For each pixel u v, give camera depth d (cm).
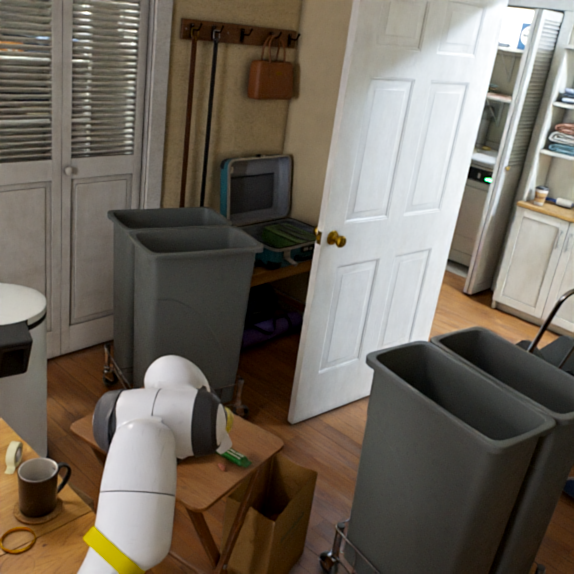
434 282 345.1
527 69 436.5
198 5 323.7
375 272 309.5
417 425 184.8
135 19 304.1
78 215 318.5
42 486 135.7
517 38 557.0
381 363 202.1
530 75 441.5
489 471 169.5
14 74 272.4
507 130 453.5
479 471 170.0
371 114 268.3
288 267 367.0
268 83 360.5
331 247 282.3
